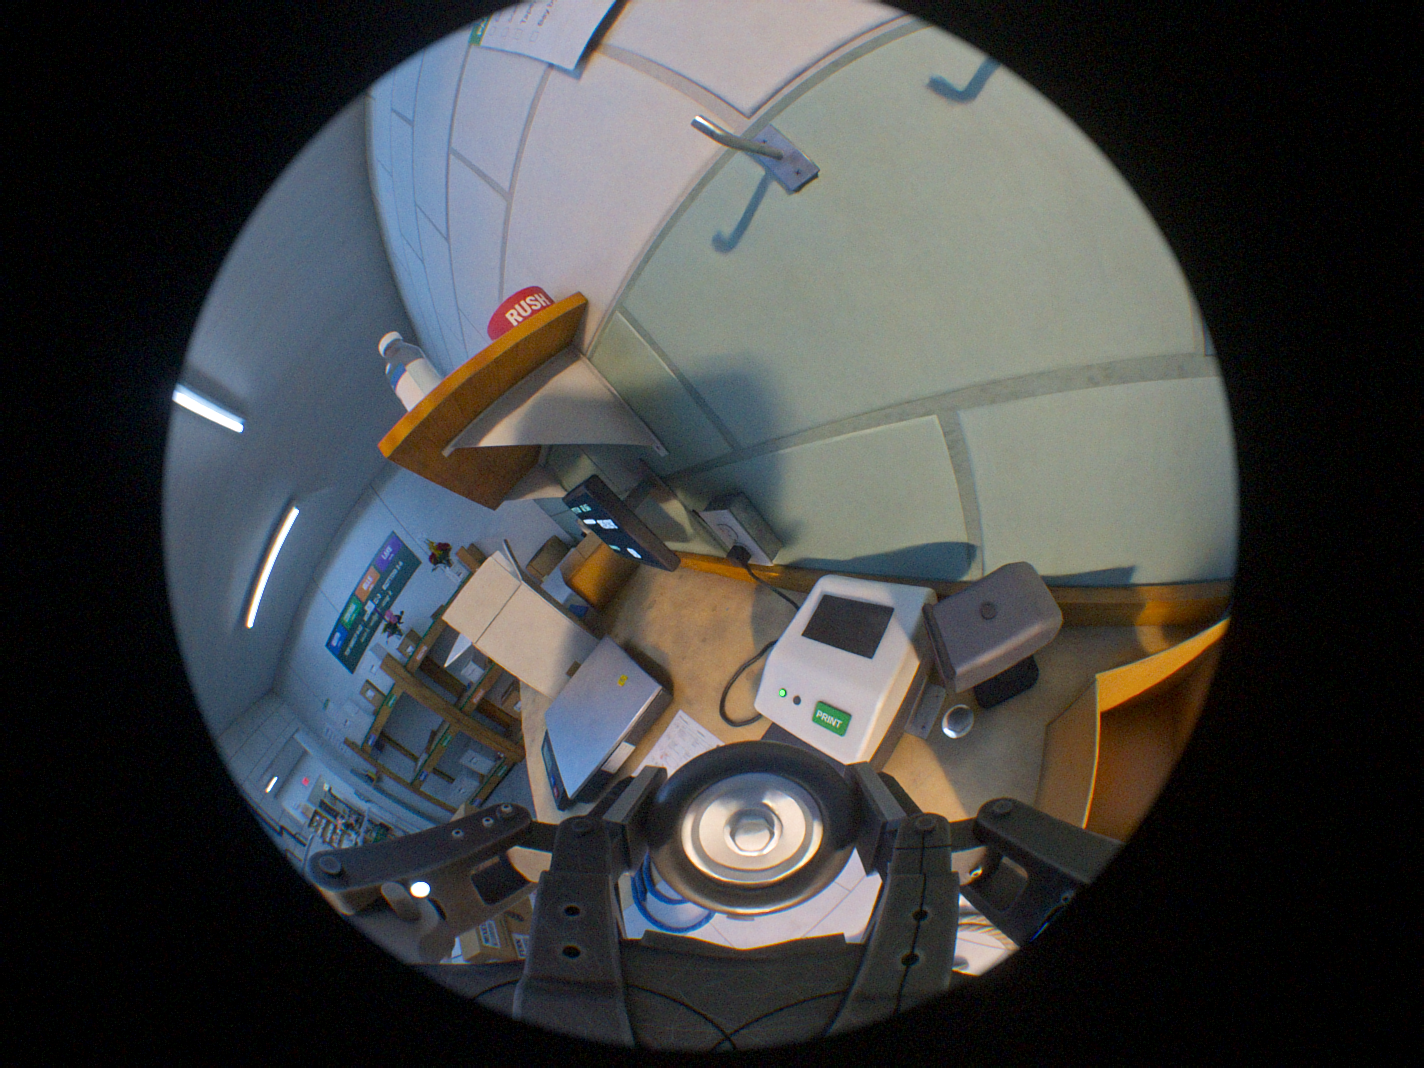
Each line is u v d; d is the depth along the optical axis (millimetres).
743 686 418
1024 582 124
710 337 245
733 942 90
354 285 456
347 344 652
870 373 184
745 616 536
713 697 435
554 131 102
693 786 61
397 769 1352
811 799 56
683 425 374
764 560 428
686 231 169
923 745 195
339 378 735
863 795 51
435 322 681
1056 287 51
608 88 62
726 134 62
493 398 301
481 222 231
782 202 120
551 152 125
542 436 352
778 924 99
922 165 55
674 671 539
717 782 64
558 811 374
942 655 142
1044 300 63
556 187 162
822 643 251
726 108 71
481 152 120
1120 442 59
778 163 95
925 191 67
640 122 91
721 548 616
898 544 291
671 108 77
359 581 1568
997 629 122
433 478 307
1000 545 193
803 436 274
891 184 76
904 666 188
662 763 378
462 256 316
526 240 238
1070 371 74
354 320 598
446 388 203
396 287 699
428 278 453
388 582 1760
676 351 282
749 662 441
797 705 231
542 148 120
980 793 112
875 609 235
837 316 166
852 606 255
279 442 466
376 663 1349
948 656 139
